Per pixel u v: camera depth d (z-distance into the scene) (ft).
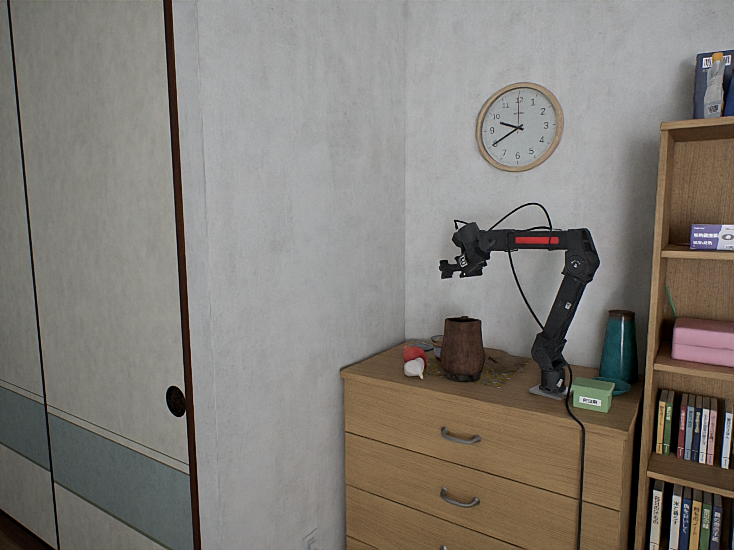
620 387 4.596
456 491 4.662
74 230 5.079
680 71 4.608
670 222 4.722
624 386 4.574
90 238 4.927
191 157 3.860
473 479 4.551
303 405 4.942
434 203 6.115
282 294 4.594
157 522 4.817
